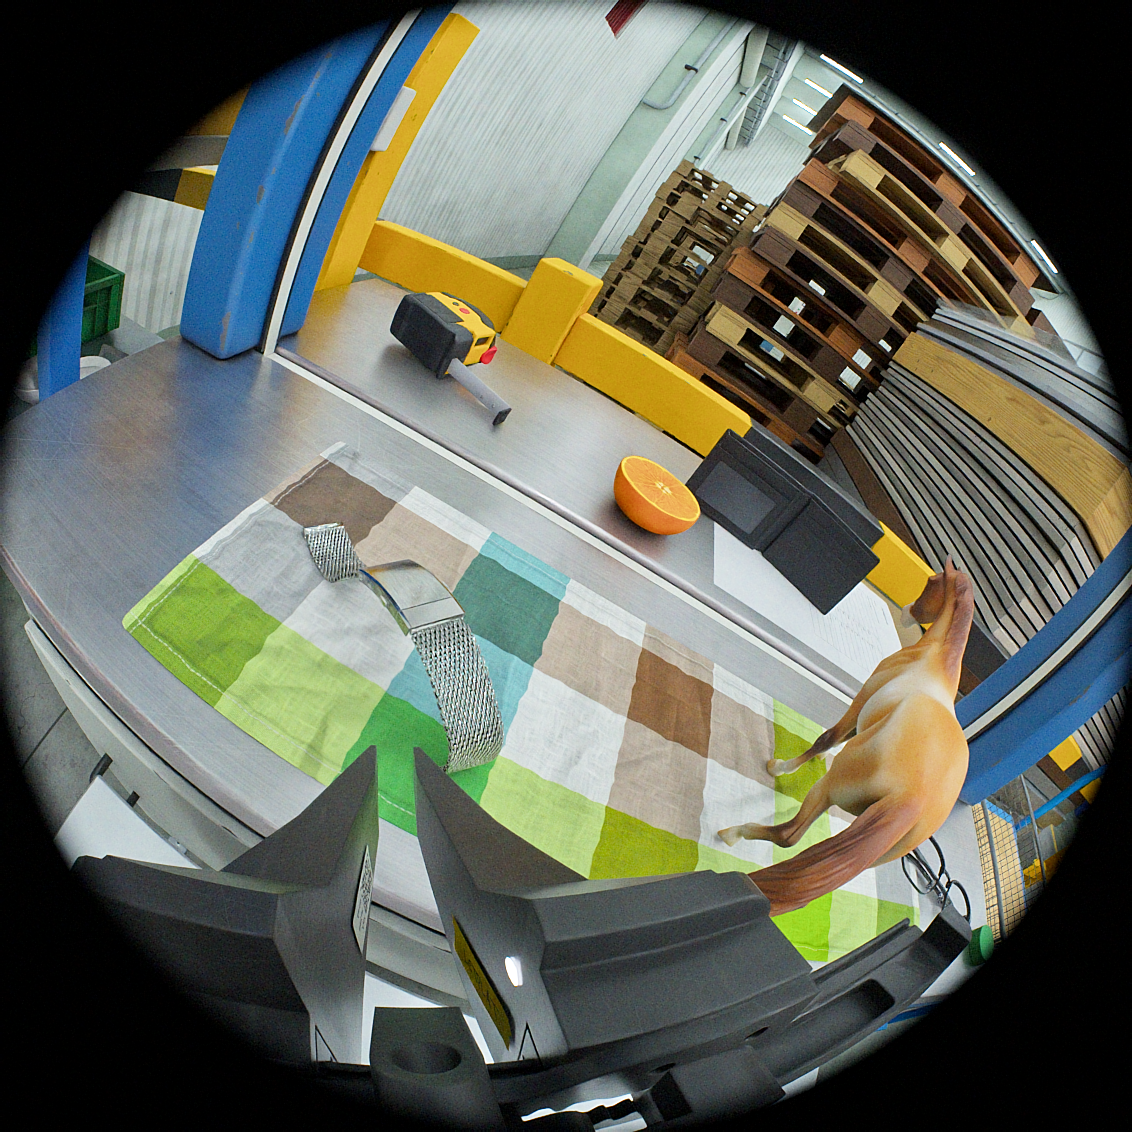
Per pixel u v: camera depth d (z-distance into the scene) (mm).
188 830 342
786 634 391
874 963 53
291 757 161
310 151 213
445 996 653
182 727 144
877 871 249
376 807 96
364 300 461
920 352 1485
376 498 275
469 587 265
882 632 508
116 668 139
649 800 223
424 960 315
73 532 157
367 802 86
